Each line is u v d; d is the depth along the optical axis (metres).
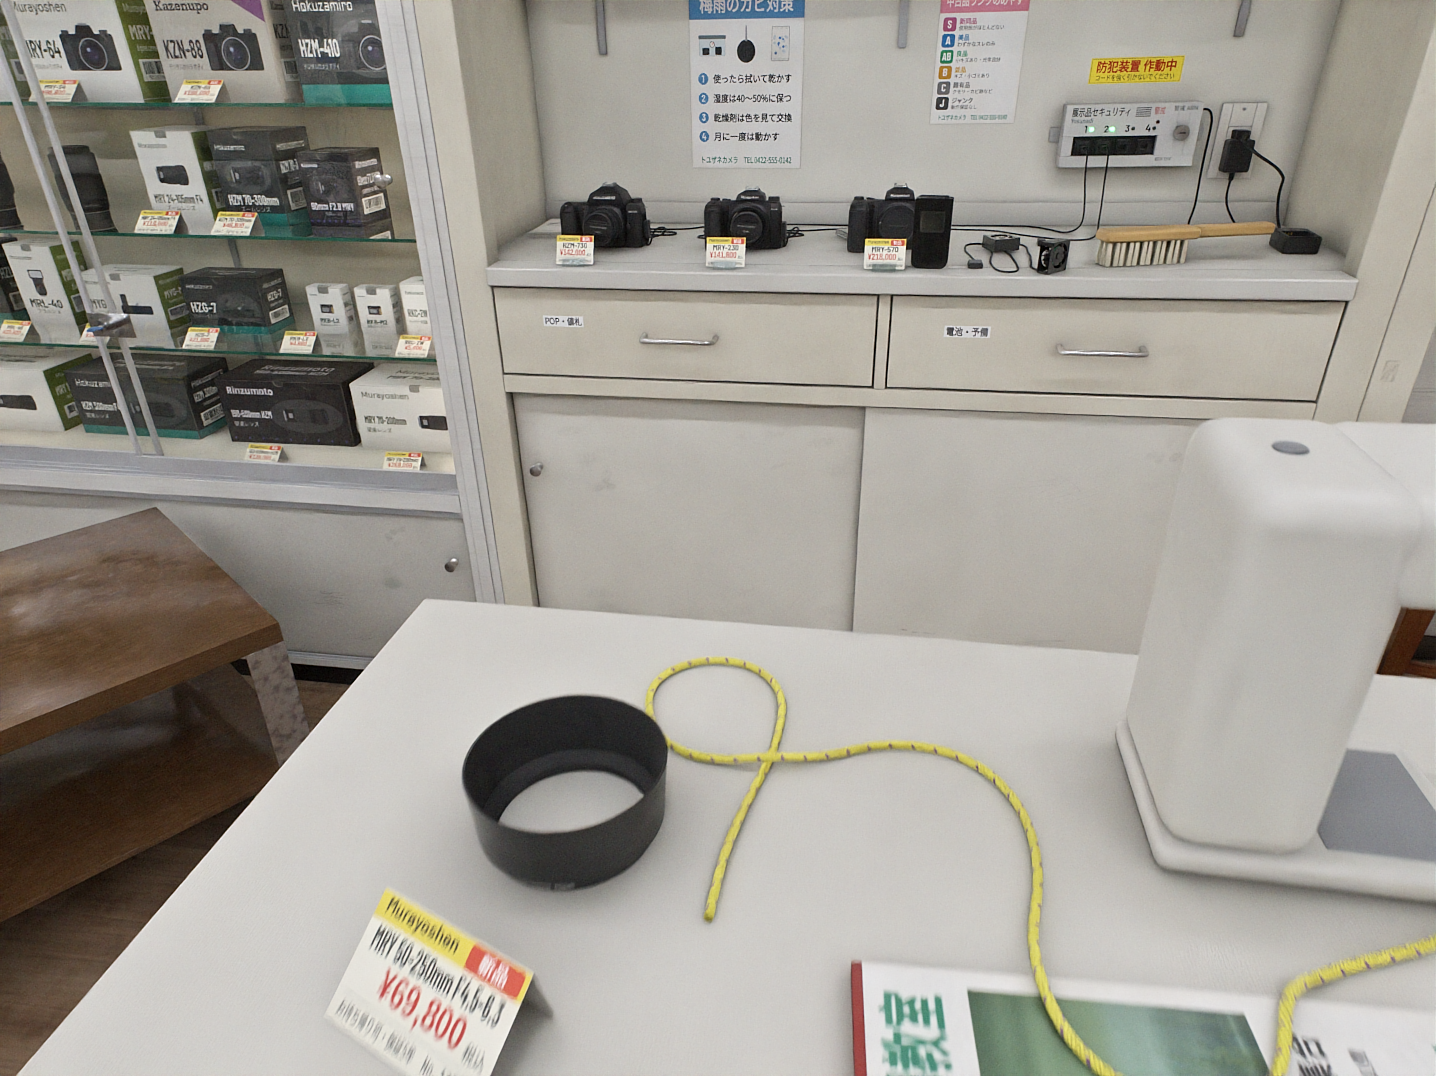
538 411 1.682
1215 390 1.439
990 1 1.620
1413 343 1.363
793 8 1.674
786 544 1.721
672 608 1.831
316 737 0.494
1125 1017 0.338
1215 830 0.386
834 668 0.538
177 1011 0.357
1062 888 0.398
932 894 0.396
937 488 1.601
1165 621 0.405
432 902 0.398
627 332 1.557
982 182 1.753
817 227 1.799
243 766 1.598
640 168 1.846
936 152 1.743
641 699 0.516
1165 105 1.612
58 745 1.659
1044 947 0.372
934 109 1.710
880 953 0.371
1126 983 0.358
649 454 1.684
